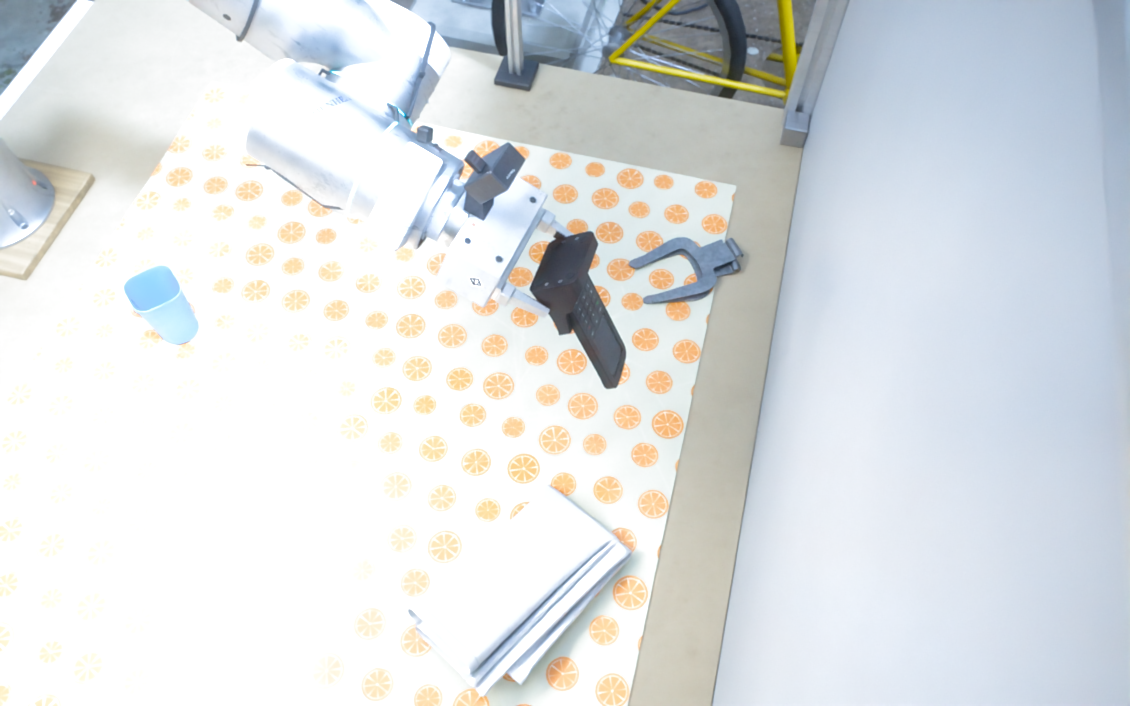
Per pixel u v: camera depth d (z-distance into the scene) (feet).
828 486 2.009
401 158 2.566
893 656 1.279
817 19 4.042
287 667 3.228
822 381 2.402
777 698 2.048
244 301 4.009
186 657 3.239
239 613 3.321
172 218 4.234
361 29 2.854
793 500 2.439
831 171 3.213
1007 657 0.912
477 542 3.475
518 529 3.362
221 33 4.885
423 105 3.086
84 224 4.216
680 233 4.250
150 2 4.999
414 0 8.417
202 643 3.264
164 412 3.726
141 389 3.778
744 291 4.100
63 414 3.713
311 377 3.823
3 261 4.042
